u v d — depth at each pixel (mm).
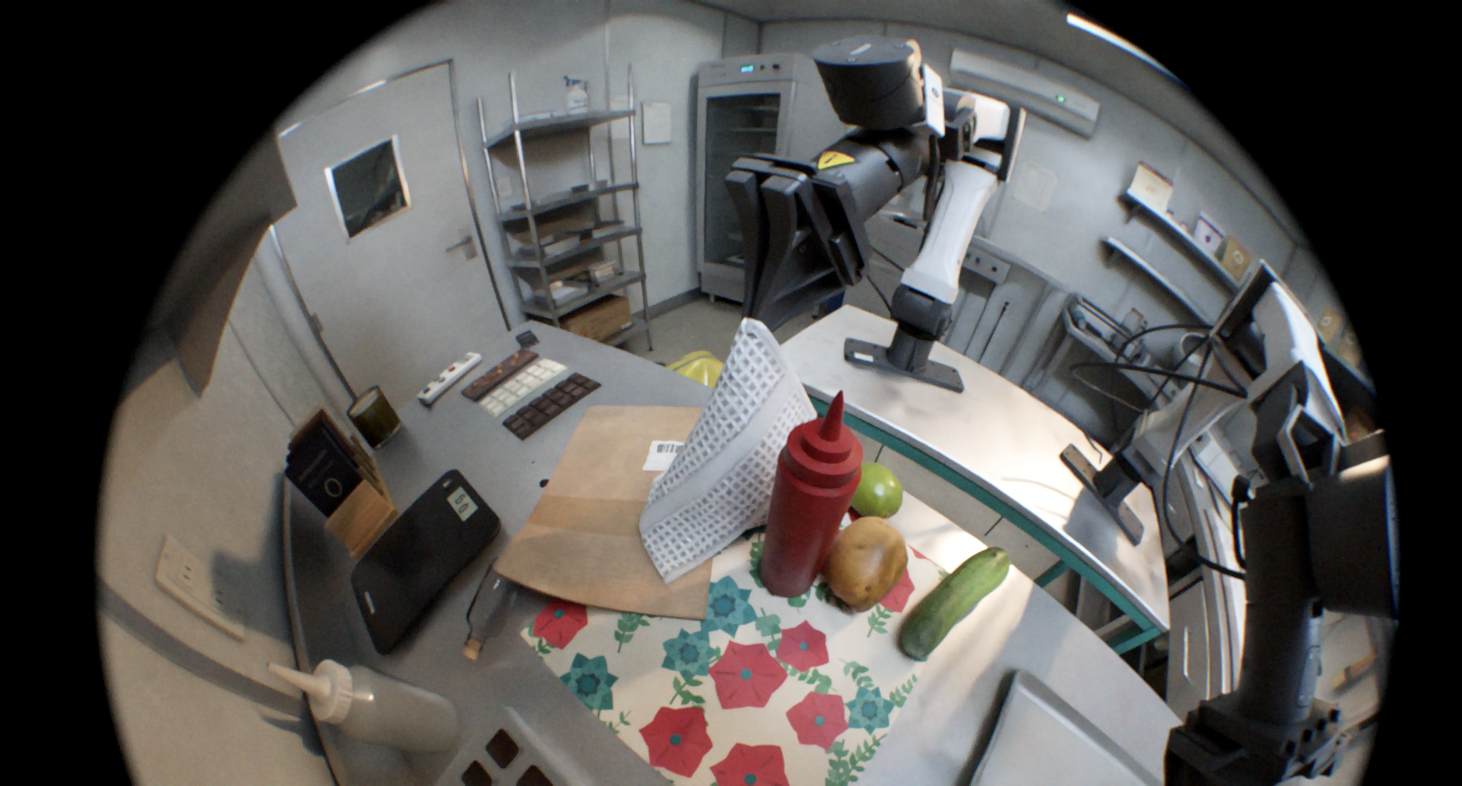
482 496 398
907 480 1593
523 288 1395
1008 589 372
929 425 439
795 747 288
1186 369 781
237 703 78
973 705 308
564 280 1475
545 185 1017
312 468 241
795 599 353
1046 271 1228
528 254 1163
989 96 534
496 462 426
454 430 461
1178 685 433
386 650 276
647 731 288
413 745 251
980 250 1315
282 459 314
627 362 540
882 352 509
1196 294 585
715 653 324
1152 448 279
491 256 1119
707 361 1406
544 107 615
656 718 294
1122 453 336
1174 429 229
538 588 316
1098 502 409
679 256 2038
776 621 341
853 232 156
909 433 427
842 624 343
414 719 264
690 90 941
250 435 205
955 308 1890
